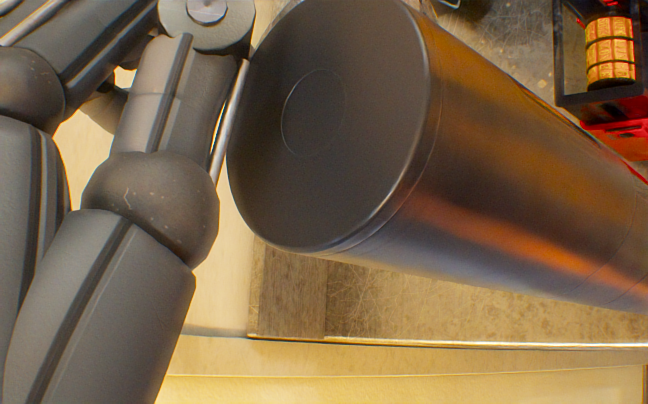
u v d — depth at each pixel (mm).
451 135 104
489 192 116
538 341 331
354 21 113
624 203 166
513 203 123
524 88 136
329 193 109
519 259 139
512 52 375
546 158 129
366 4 112
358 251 112
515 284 154
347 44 113
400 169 100
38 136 75
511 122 119
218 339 385
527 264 143
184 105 86
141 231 76
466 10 404
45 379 64
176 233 79
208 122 88
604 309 310
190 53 87
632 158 303
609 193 157
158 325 75
